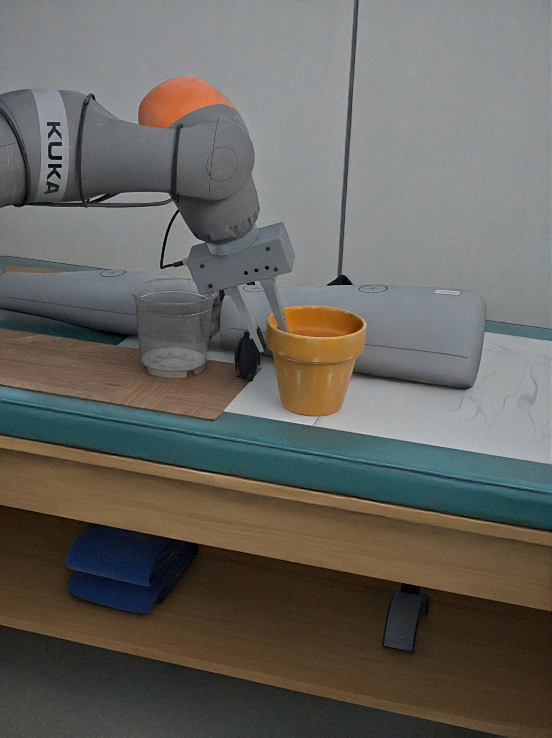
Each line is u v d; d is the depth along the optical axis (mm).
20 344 1946
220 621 2069
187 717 2194
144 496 1760
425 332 1795
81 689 2257
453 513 1598
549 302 2211
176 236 2385
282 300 1886
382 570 1686
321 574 2226
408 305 1815
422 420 1737
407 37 2125
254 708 2227
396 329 1809
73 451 1740
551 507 1552
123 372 1852
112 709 2206
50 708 2200
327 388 1707
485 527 1589
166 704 2226
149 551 2068
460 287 2251
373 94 2177
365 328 1708
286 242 1623
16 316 2078
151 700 2235
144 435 1696
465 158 2167
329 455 1625
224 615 2086
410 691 1907
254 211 1581
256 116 2255
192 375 1853
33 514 2390
